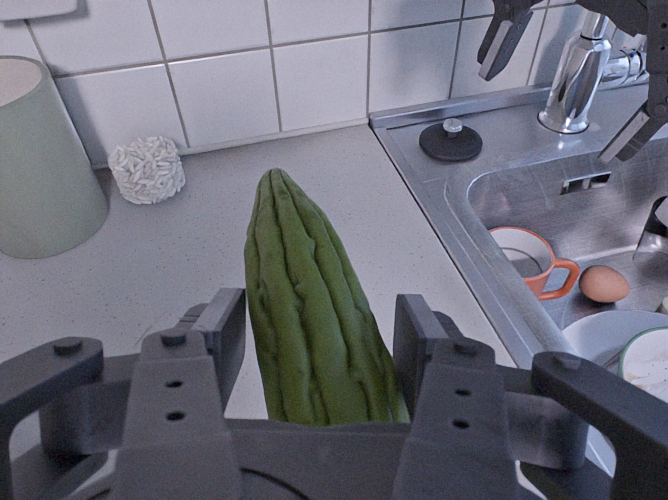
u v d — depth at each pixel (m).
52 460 0.094
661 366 0.506
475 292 0.397
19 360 0.090
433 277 0.408
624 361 0.478
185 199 0.485
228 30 0.467
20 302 0.400
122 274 0.419
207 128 0.529
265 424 0.077
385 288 0.401
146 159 0.466
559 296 0.571
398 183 0.494
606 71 0.523
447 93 0.581
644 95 0.612
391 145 0.540
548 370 0.095
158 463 0.051
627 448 0.078
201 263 0.425
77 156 0.416
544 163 0.527
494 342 0.363
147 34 0.451
